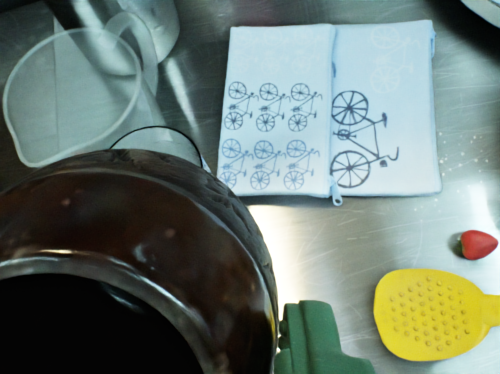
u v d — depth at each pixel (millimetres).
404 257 406
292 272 414
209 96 491
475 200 415
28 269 85
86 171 110
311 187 419
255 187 428
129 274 86
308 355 88
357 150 438
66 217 92
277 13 518
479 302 378
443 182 425
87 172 109
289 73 472
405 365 376
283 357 88
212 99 489
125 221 94
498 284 388
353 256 412
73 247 86
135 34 464
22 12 822
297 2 519
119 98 506
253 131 453
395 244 411
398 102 447
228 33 517
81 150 489
